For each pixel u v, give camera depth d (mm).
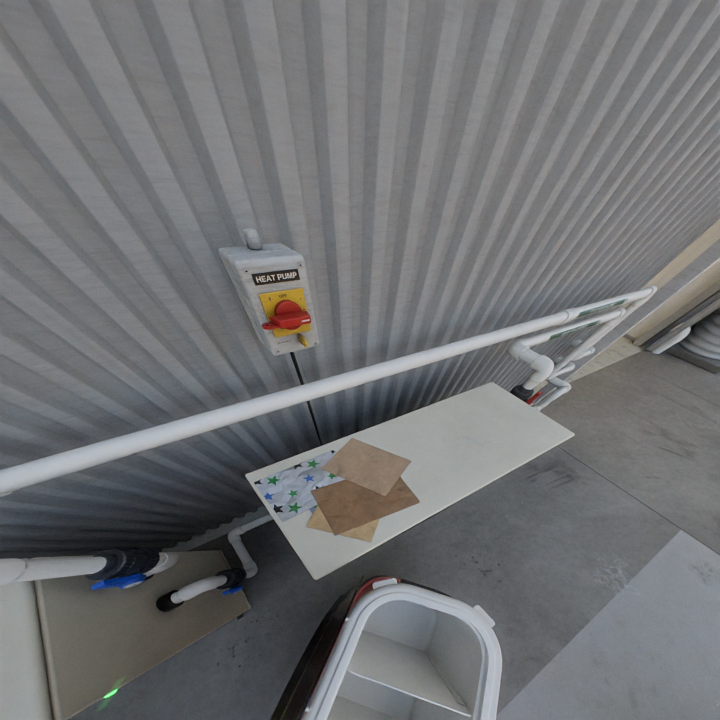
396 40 263
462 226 494
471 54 305
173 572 826
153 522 965
